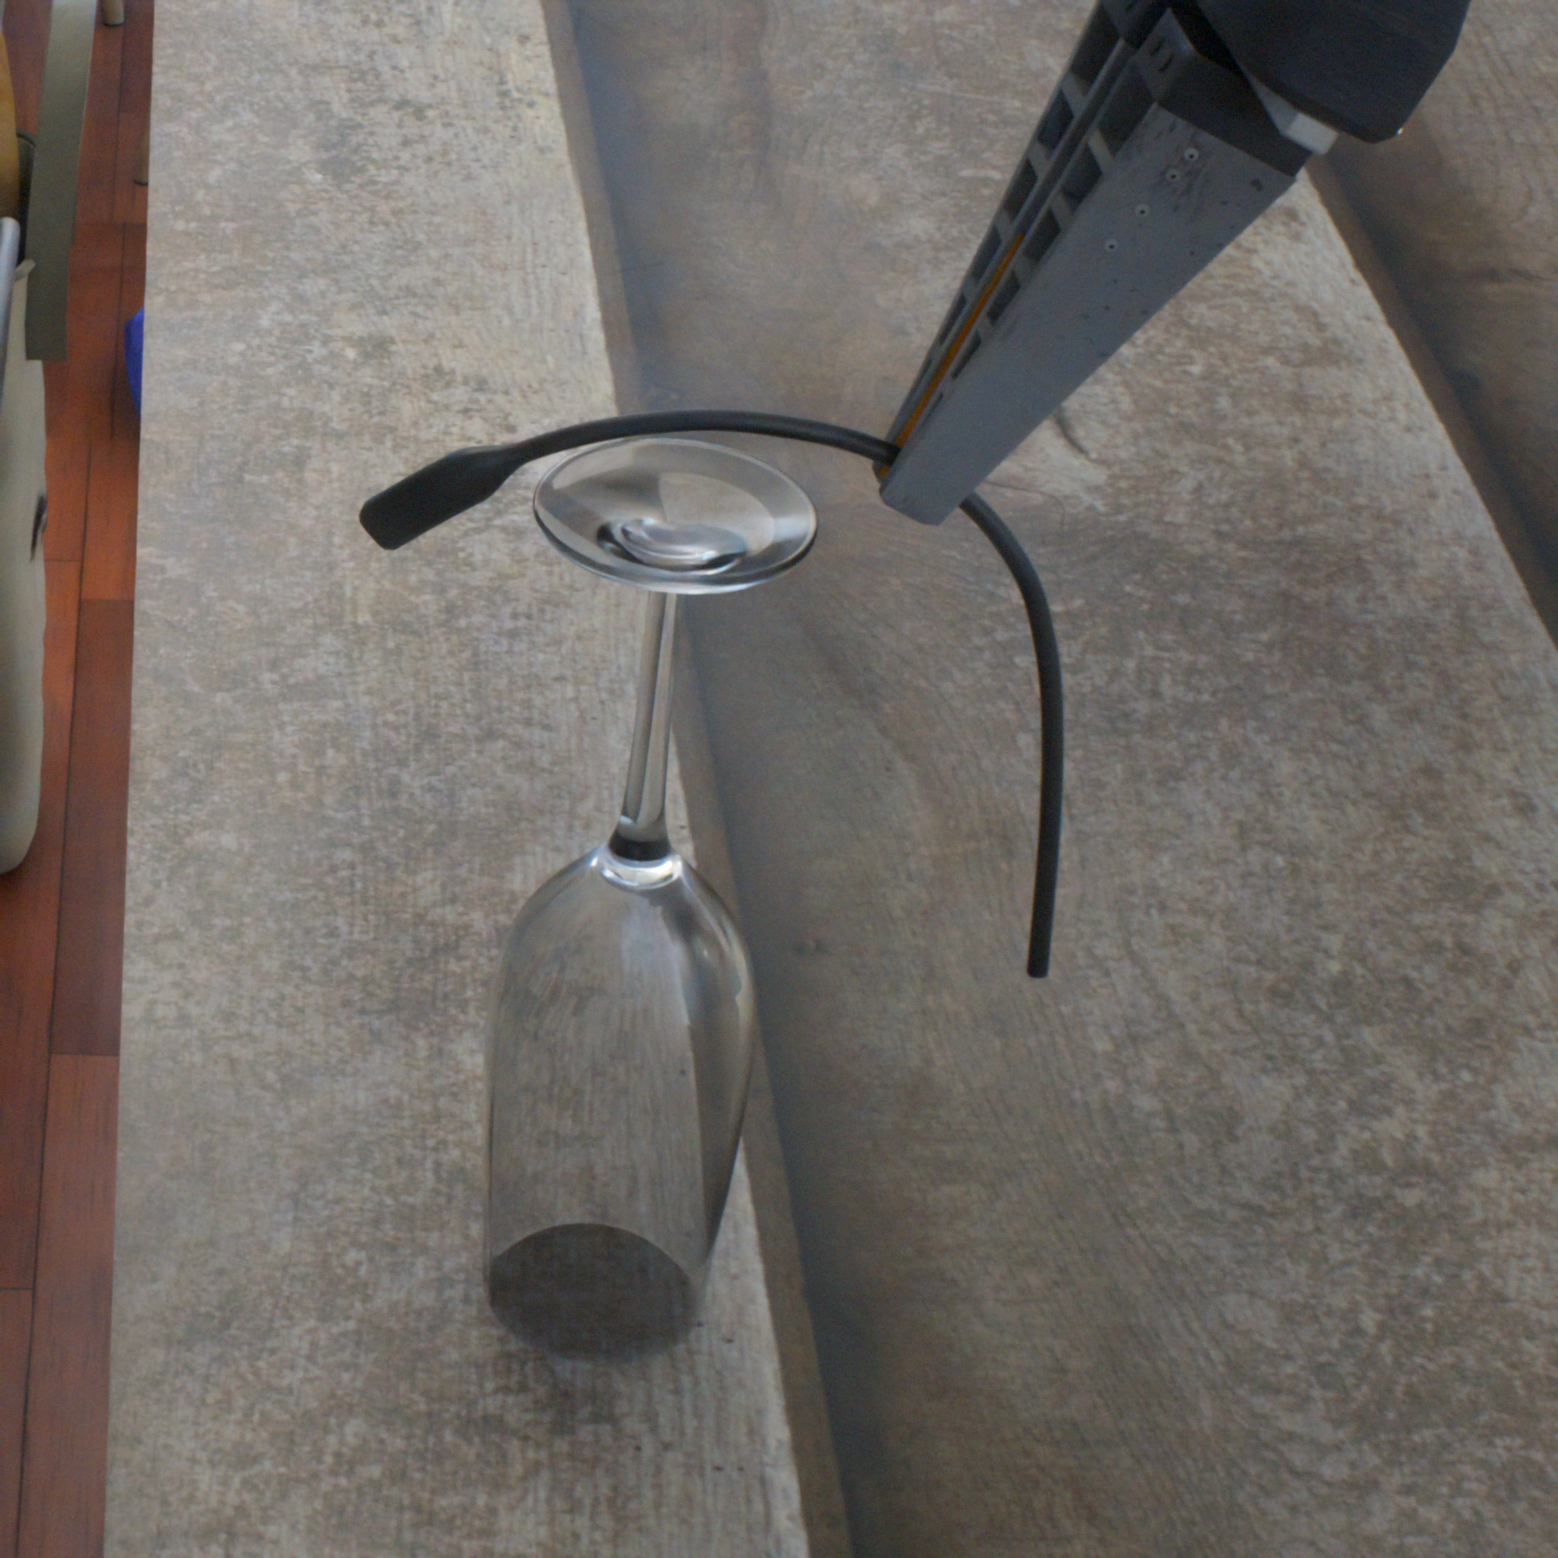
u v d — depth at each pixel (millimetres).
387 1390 883
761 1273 916
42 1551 1902
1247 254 1347
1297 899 1037
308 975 1010
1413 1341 896
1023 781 1083
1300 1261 919
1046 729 824
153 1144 954
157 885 1043
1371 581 1170
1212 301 1318
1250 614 1155
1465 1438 870
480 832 1063
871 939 1023
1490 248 1351
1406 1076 976
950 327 793
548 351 1289
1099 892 1040
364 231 1361
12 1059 2218
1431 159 1409
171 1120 962
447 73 1470
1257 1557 840
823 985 1007
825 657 1135
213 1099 969
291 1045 986
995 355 766
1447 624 1150
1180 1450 867
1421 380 1273
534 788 1080
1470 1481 859
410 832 1063
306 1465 863
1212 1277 914
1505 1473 861
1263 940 1023
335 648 1139
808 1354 893
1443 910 1033
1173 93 722
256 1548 843
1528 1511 852
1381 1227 929
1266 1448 868
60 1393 1993
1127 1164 948
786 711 1112
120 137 3218
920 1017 996
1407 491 1214
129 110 3261
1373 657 1135
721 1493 856
